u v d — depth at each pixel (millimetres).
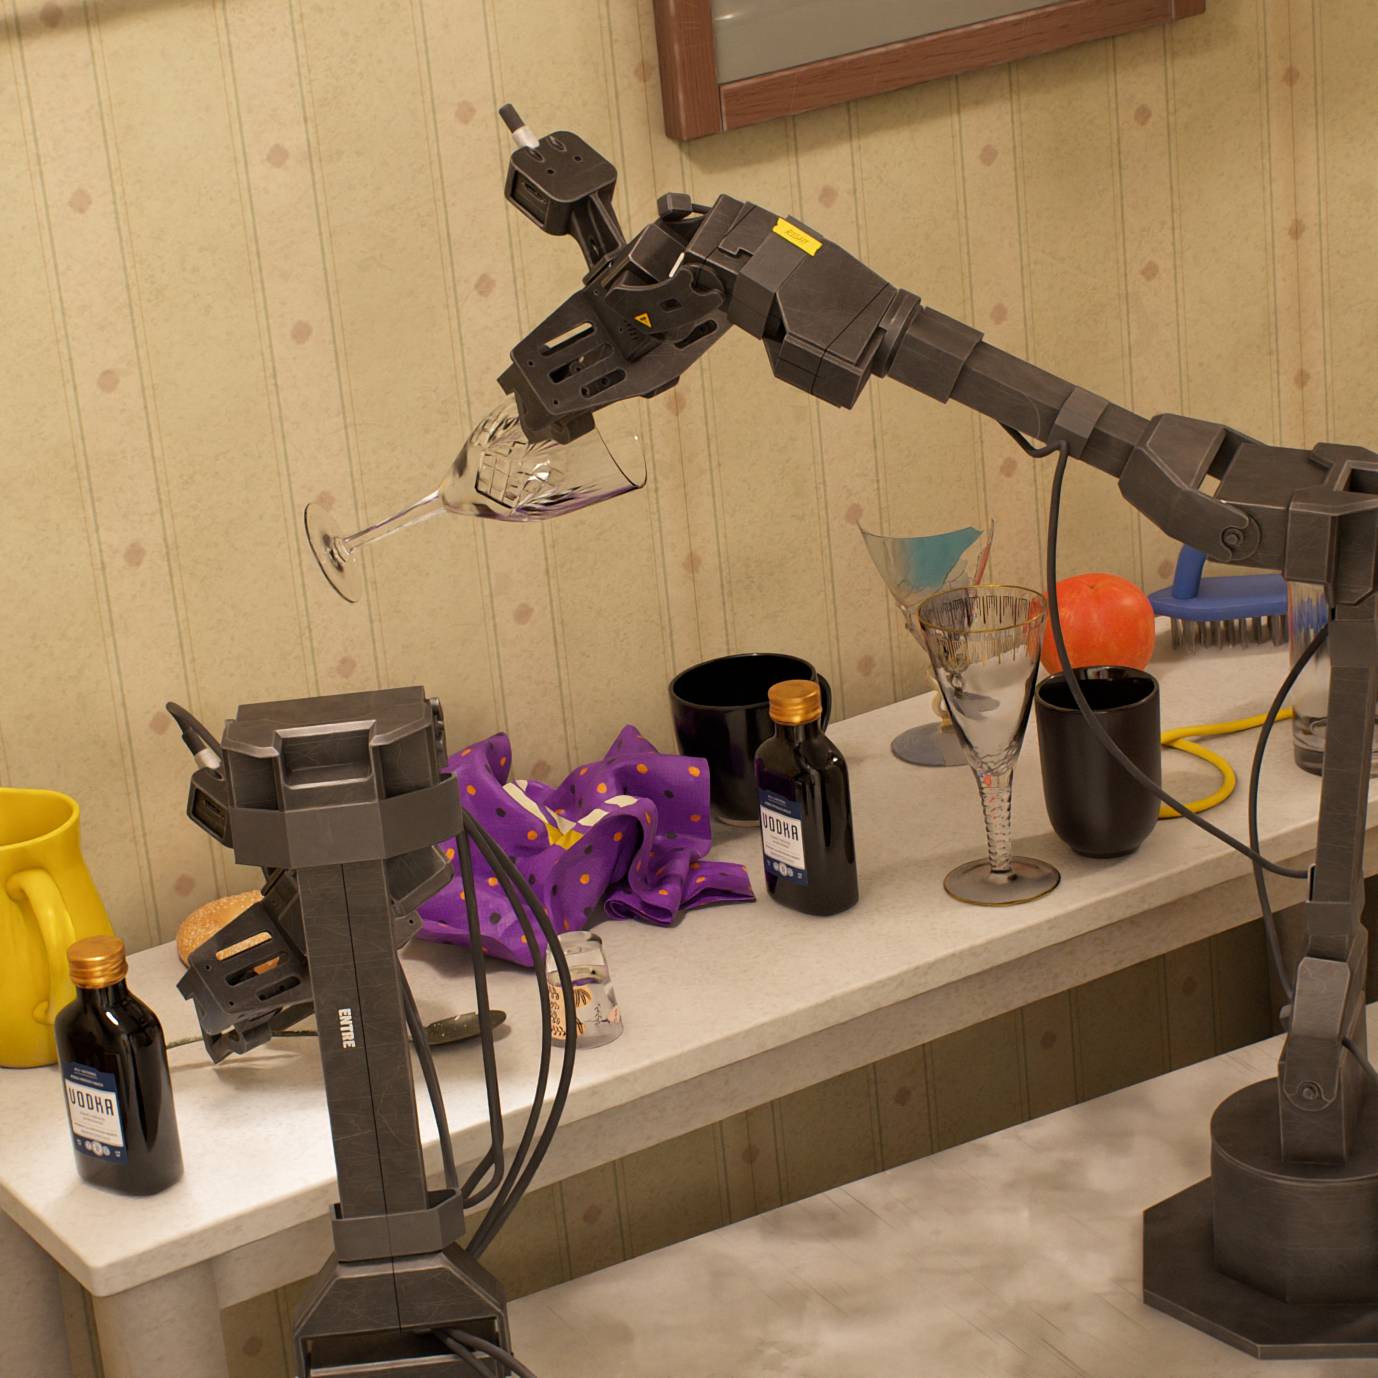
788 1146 2844
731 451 2664
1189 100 2788
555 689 2640
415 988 2417
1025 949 2423
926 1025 2450
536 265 2549
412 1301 1905
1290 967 2959
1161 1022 3000
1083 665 2720
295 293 2464
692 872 2516
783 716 2422
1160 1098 2386
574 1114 2278
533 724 2638
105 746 2477
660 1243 2806
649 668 2675
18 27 2327
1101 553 2853
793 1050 2401
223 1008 2210
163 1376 2208
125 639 2465
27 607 2425
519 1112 2258
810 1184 2863
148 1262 2155
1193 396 2859
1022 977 2481
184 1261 2167
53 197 2365
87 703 2463
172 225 2410
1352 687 2048
